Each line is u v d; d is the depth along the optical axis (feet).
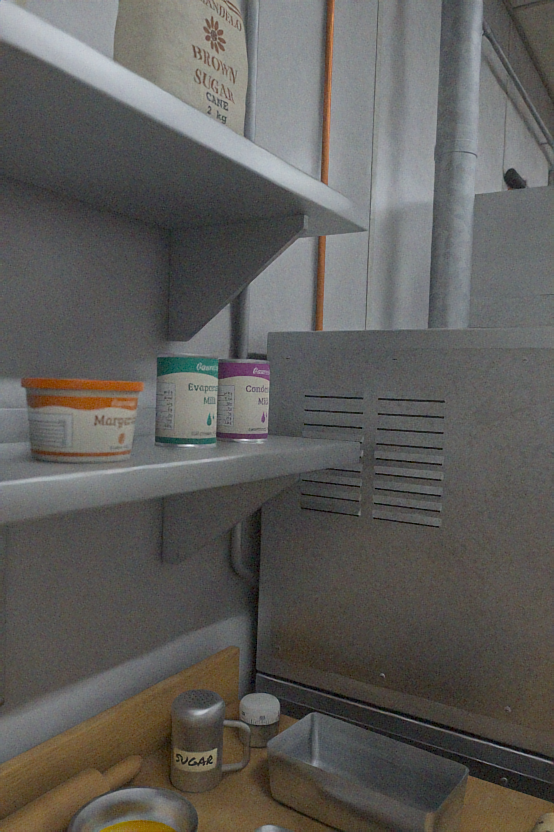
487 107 7.988
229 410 3.010
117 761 3.036
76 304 2.916
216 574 3.880
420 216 6.322
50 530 2.860
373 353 3.599
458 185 5.411
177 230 3.363
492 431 3.279
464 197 5.422
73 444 2.019
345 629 3.713
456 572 3.383
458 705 3.389
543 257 6.192
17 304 2.666
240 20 2.734
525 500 3.204
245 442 3.006
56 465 1.961
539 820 2.618
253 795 2.935
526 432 3.196
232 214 3.033
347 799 2.652
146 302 3.281
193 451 2.525
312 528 3.811
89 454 2.036
